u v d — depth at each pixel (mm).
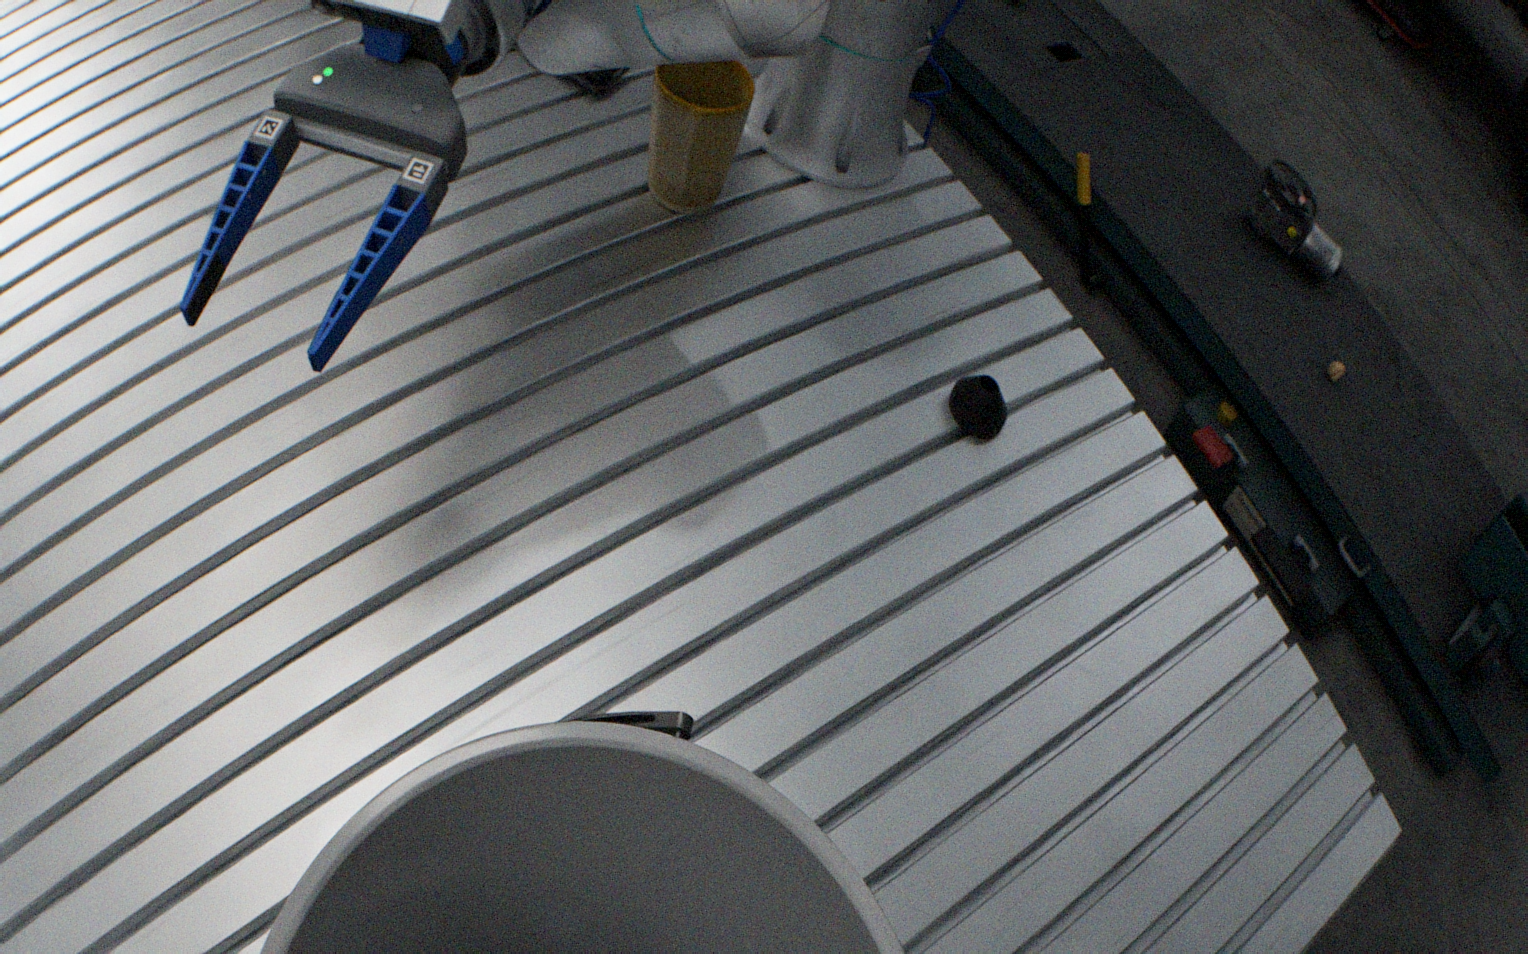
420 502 771
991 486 868
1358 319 1941
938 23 1947
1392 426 1858
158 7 894
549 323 836
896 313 889
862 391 857
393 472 773
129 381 767
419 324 813
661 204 882
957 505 856
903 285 909
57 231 797
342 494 763
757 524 806
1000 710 799
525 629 755
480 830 504
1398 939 1739
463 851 512
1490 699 1708
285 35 896
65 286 784
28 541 719
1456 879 1803
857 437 843
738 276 872
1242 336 1823
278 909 687
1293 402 1801
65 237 796
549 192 870
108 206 811
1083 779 794
